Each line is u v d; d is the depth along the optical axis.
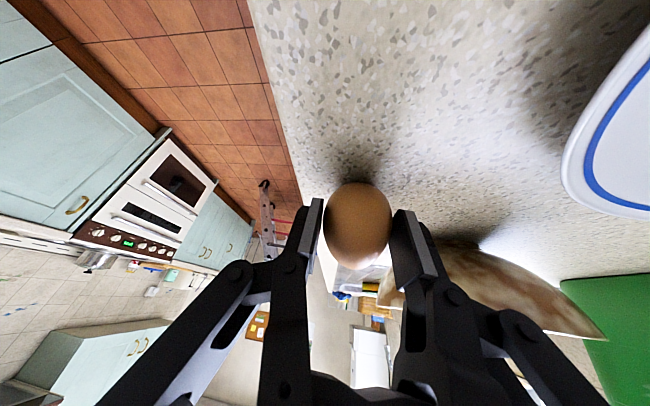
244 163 1.420
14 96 0.623
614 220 0.100
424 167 0.085
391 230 0.084
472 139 0.068
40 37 0.666
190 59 0.799
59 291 1.087
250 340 2.528
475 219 0.121
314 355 2.369
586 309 0.193
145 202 1.049
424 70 0.051
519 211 0.105
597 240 0.123
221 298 0.050
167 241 1.206
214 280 0.054
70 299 1.136
